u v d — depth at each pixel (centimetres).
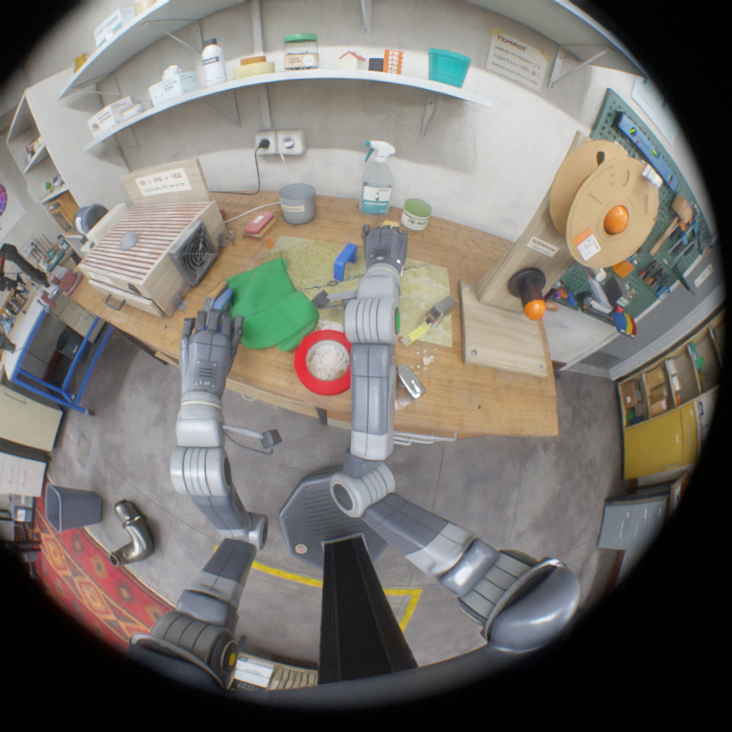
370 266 38.5
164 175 46.7
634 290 45.9
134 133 59.7
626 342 82.9
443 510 86.2
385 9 21.9
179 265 45.6
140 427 107.4
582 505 60.0
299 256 57.9
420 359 43.2
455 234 65.4
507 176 50.4
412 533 21.0
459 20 18.6
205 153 69.8
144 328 46.7
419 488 95.1
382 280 33.3
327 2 22.2
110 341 140.2
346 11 24.2
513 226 63.2
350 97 46.8
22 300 72.3
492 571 11.2
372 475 32.0
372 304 29.9
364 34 29.6
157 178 47.8
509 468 93.4
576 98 18.8
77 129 38.0
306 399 39.3
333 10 24.3
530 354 40.6
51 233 99.3
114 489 79.7
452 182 60.2
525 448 98.3
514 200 55.5
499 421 35.1
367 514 27.2
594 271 23.6
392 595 57.9
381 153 51.8
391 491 31.4
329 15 25.7
